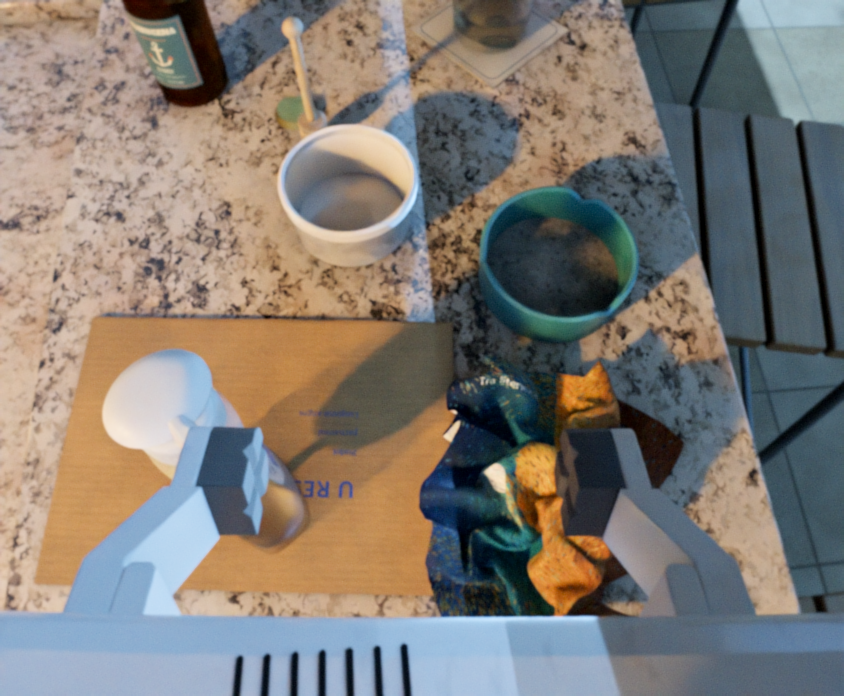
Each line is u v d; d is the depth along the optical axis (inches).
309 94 17.67
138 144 19.55
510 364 16.04
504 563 14.54
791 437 42.28
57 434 15.95
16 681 3.64
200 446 5.35
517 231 18.00
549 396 16.38
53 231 26.25
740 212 33.49
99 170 19.16
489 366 15.65
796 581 54.78
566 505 5.51
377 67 20.82
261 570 14.61
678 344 17.02
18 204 26.78
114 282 17.66
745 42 80.04
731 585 4.46
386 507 15.20
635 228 18.44
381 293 17.56
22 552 14.83
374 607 14.44
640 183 19.07
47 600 14.42
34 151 27.89
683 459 15.81
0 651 3.75
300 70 16.85
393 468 15.56
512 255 17.69
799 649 3.83
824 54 79.44
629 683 3.69
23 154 27.82
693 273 17.88
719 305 31.33
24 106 28.92
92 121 19.91
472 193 18.88
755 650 3.83
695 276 17.84
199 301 17.44
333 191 18.64
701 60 78.68
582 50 21.20
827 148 35.26
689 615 4.30
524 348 16.95
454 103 20.23
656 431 15.41
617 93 20.46
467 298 17.52
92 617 3.97
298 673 3.70
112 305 17.38
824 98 76.50
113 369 16.51
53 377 16.55
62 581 14.47
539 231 17.99
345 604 14.46
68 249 18.07
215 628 3.92
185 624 3.94
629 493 5.06
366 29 21.51
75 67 29.86
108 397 9.26
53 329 17.09
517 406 15.58
